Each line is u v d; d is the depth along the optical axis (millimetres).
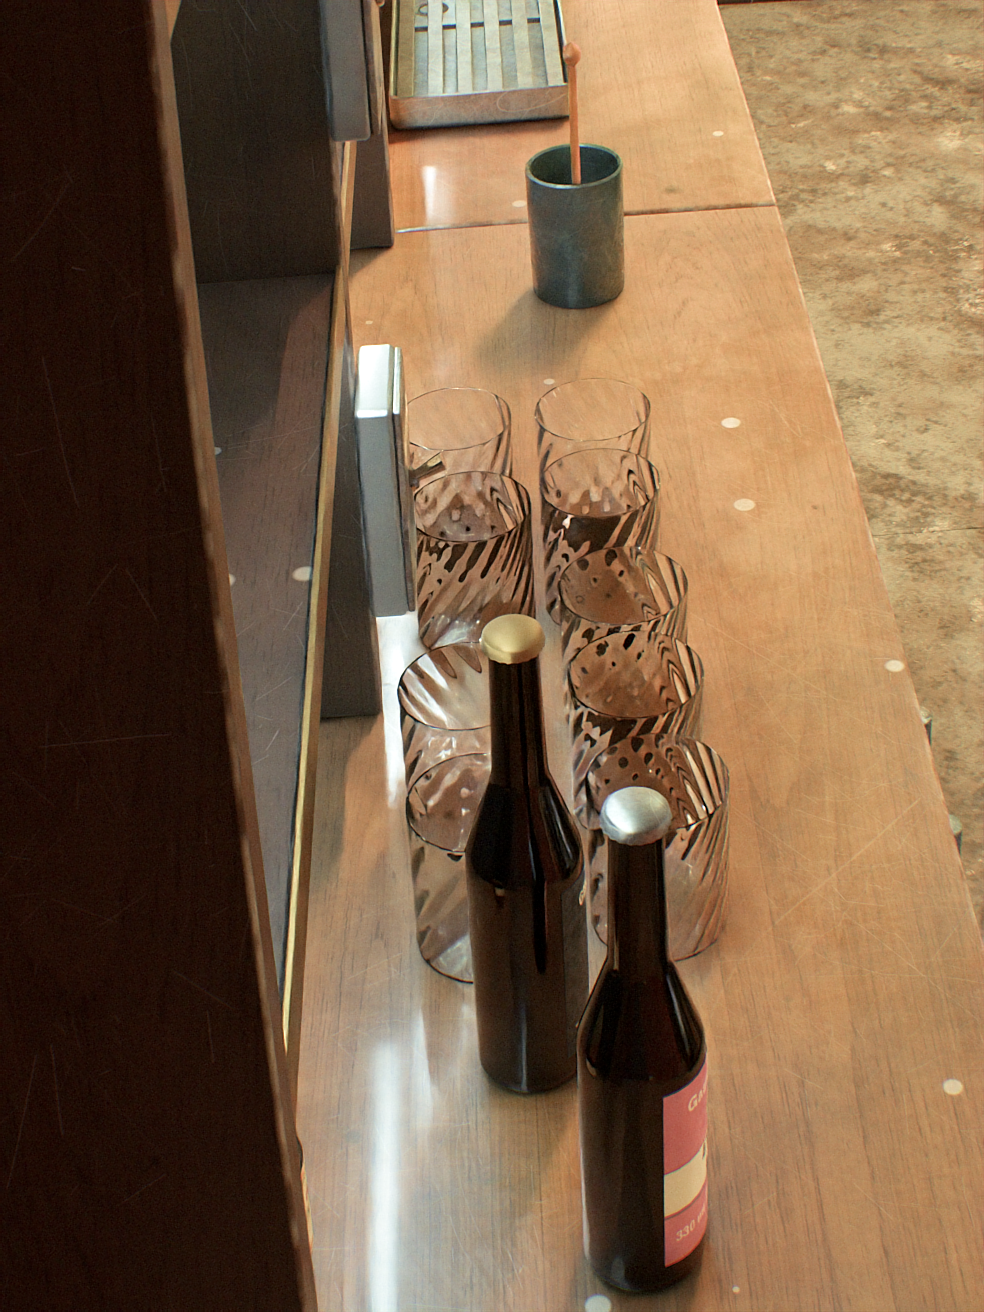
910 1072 1193
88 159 642
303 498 1150
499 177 2140
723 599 1560
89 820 739
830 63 4878
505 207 2086
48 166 643
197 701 720
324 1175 1170
